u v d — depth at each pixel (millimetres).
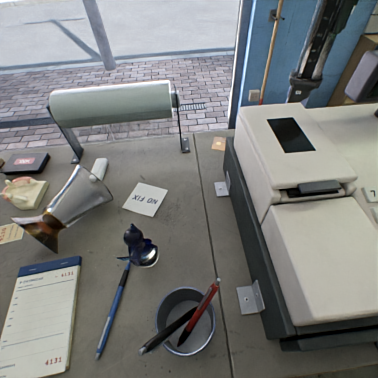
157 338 222
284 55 1436
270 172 259
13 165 530
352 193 263
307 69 401
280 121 323
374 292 195
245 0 1233
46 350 296
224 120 2202
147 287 354
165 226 425
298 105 349
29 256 395
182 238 407
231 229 415
